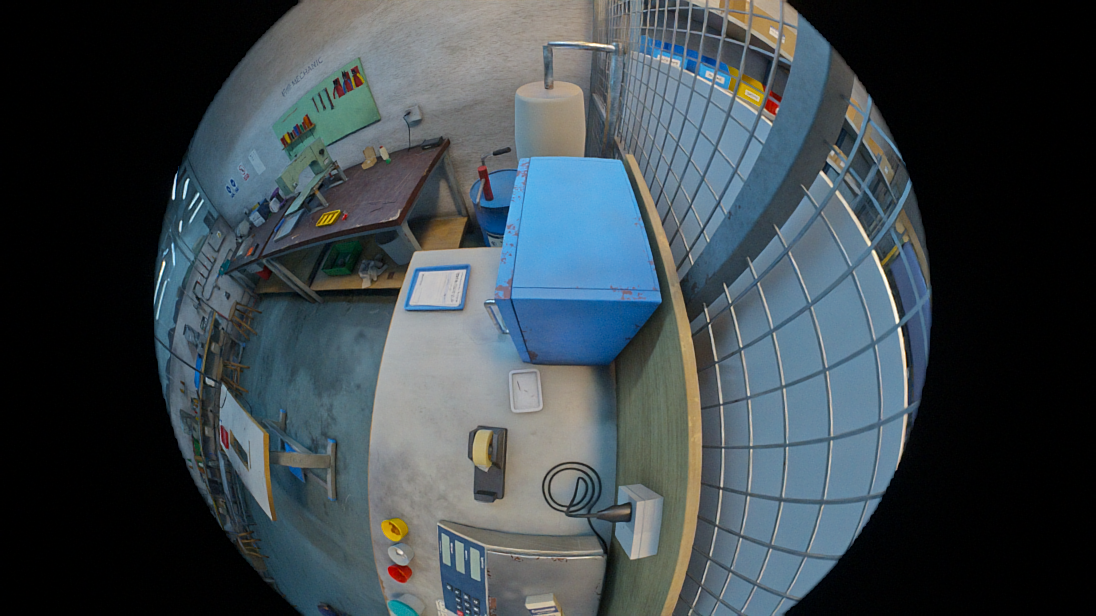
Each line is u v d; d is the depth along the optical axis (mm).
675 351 244
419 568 289
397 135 1130
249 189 965
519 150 560
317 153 841
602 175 364
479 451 365
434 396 503
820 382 113
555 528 364
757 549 95
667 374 259
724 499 211
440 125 1123
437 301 606
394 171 1069
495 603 202
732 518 175
